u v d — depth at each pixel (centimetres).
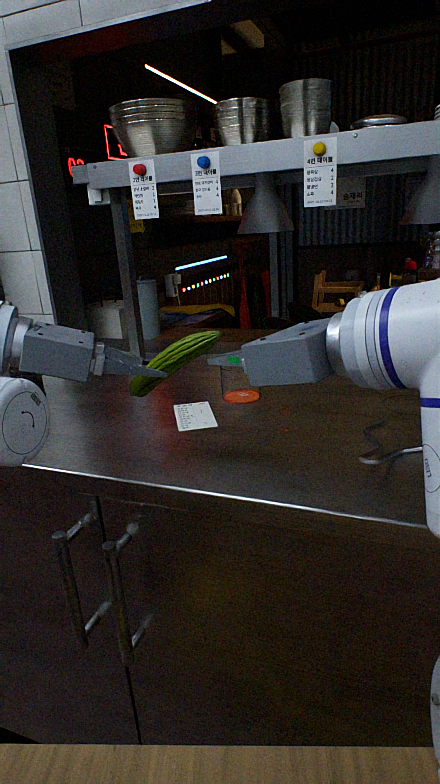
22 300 159.7
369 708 73.0
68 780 46.9
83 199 196.3
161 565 78.7
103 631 90.0
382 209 493.2
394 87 455.6
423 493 65.4
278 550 69.1
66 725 106.0
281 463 75.9
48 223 150.6
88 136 196.7
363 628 68.4
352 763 46.8
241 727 85.2
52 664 99.9
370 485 68.2
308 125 90.3
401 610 65.1
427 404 41.8
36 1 124.9
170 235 260.6
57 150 152.3
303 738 80.4
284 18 415.6
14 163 143.5
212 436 87.1
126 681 92.7
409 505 63.0
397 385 45.3
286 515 65.4
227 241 348.4
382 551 63.1
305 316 350.8
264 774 46.4
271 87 424.1
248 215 106.8
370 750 47.8
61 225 156.2
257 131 99.2
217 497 68.6
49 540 86.7
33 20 126.9
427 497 43.0
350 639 69.9
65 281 159.7
